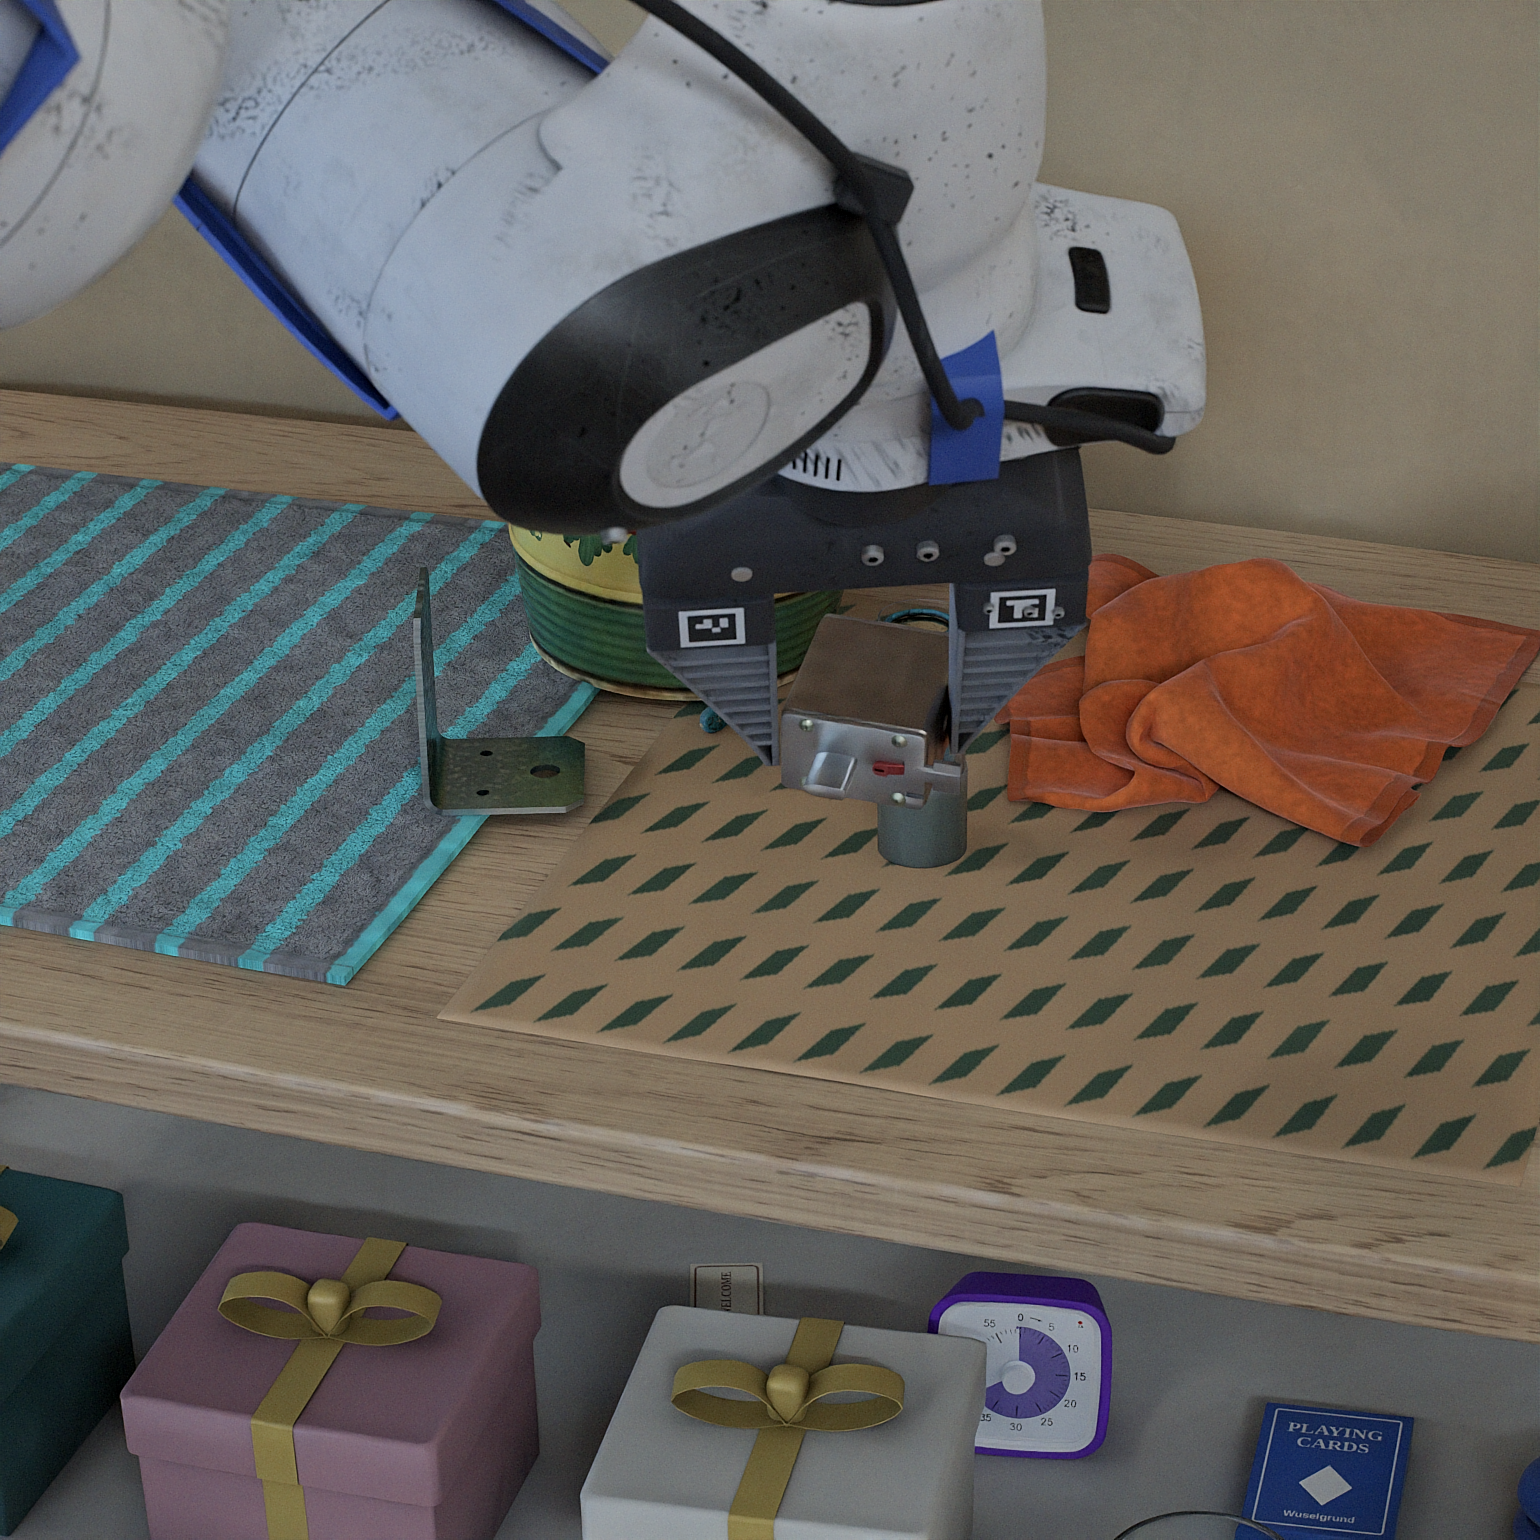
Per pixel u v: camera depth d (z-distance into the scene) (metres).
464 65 0.877
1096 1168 1.199
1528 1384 1.721
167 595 1.582
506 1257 1.828
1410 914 1.338
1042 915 1.341
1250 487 1.655
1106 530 1.636
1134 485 1.672
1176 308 0.993
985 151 0.890
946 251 0.911
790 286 0.863
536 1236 1.844
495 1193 1.878
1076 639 1.540
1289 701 1.446
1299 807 1.382
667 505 0.892
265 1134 1.927
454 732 1.464
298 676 1.510
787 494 1.034
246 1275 1.606
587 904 1.352
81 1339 1.682
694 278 0.852
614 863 1.379
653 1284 1.807
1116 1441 1.692
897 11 0.846
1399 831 1.392
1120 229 1.002
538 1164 1.235
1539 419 1.599
